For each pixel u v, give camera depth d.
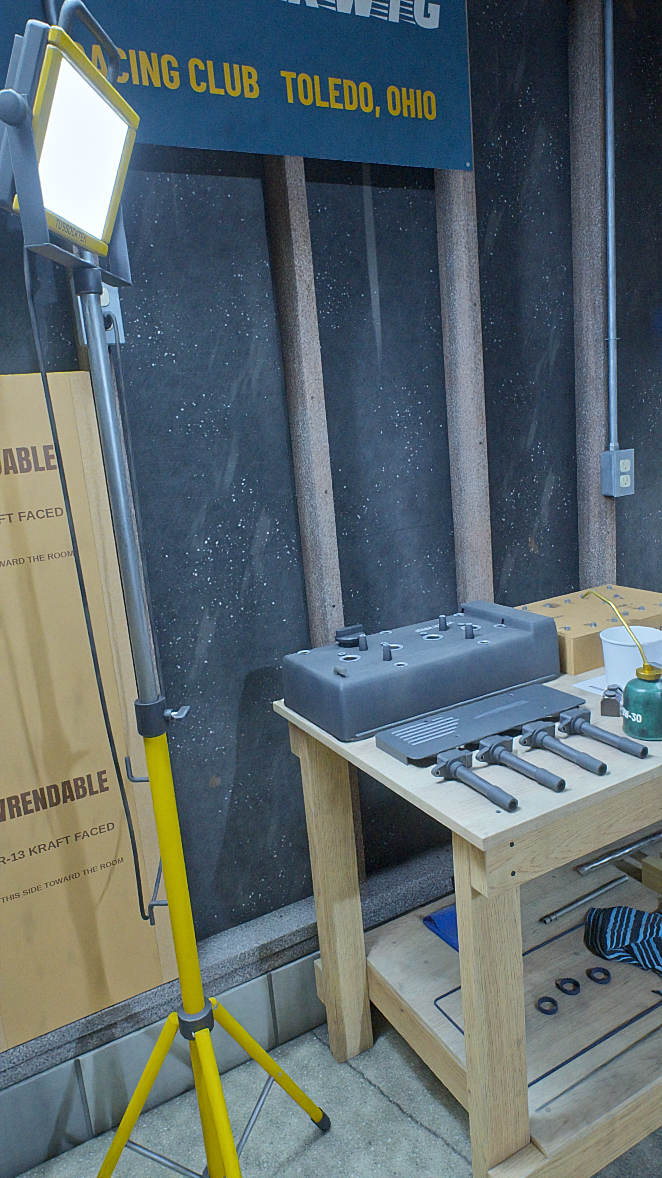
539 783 1.121
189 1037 1.173
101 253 1.059
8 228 1.304
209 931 1.688
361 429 1.687
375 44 1.475
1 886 1.371
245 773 1.672
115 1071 1.528
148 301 1.431
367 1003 1.663
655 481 2.160
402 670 1.364
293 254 1.460
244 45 1.358
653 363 2.087
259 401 1.564
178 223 1.436
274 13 1.375
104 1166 1.264
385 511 1.746
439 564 1.840
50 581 1.336
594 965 1.564
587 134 1.797
